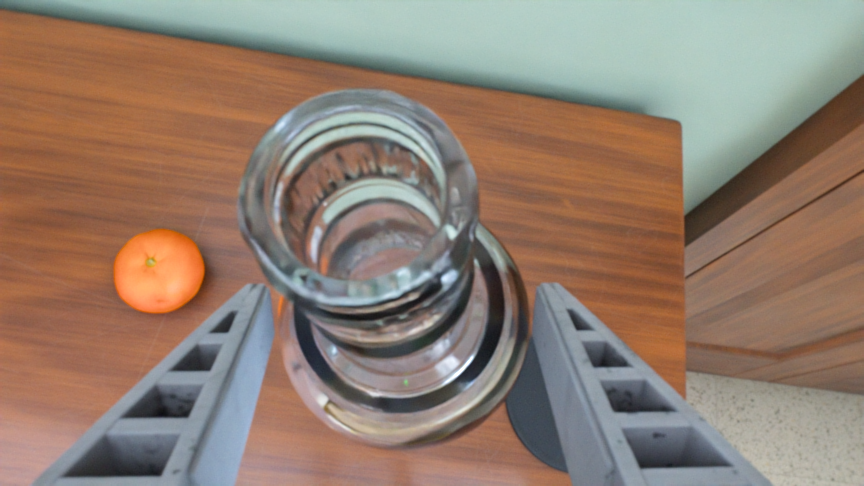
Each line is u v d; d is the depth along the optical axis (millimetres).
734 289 821
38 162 447
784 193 569
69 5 499
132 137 461
